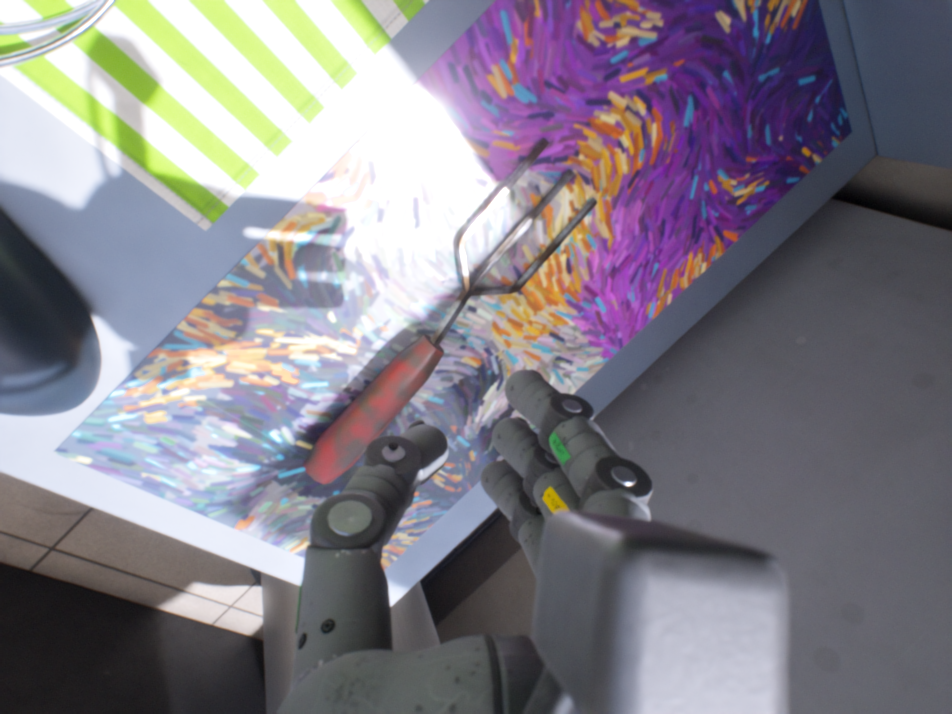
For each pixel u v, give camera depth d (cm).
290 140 28.3
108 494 33.8
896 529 34.7
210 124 26.7
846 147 42.9
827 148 42.1
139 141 26.0
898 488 35.9
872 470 37.4
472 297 36.7
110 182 26.4
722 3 33.5
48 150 25.0
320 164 29.5
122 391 31.1
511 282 37.3
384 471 18.5
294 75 27.0
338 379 35.9
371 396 34.8
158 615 147.8
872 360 41.5
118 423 31.9
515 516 20.8
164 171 26.9
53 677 117.5
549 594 6.2
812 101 39.5
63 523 127.9
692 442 46.7
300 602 14.9
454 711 9.0
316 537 15.8
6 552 126.2
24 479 31.5
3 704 107.3
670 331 45.2
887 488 36.3
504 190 33.3
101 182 26.3
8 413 26.5
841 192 54.9
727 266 44.2
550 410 18.3
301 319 33.0
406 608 124.7
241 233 29.6
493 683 9.4
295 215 30.1
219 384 33.1
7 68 23.1
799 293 48.6
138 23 24.0
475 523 47.5
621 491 15.1
